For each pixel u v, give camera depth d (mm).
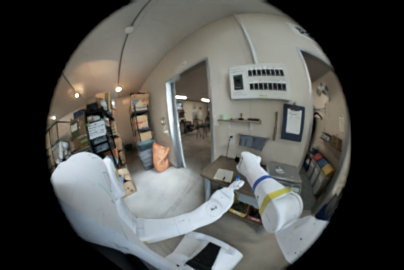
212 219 227
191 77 2152
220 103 878
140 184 1455
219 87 819
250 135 764
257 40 324
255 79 504
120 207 98
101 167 67
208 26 490
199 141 4049
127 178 1163
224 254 242
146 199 1118
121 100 2824
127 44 469
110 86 1459
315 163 605
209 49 685
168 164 2097
